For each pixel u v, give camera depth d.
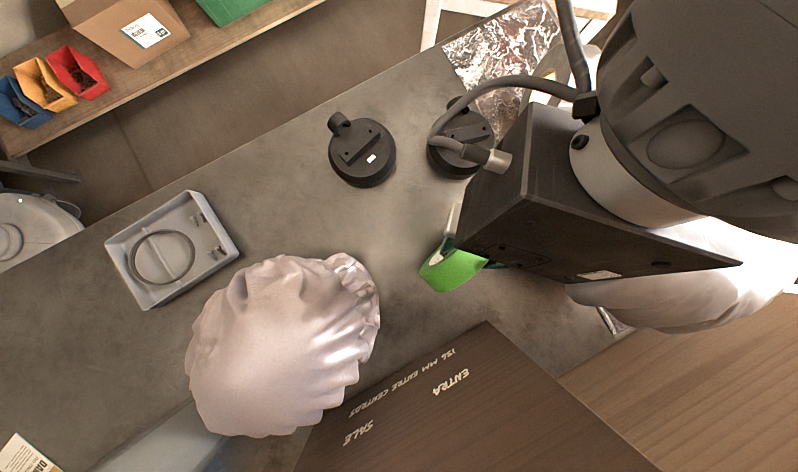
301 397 0.211
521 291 0.354
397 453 0.210
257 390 0.193
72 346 0.349
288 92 1.260
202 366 0.202
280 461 0.339
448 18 1.288
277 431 0.220
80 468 0.338
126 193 1.224
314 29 1.283
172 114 1.252
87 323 0.351
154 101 1.256
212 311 0.222
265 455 0.339
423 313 0.352
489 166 0.107
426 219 0.361
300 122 0.371
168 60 1.044
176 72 1.043
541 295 0.354
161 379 0.346
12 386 0.345
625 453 0.131
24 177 1.229
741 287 0.181
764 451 0.193
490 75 0.375
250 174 0.366
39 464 0.337
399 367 0.347
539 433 0.164
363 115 0.372
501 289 0.355
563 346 0.349
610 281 0.212
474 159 0.108
